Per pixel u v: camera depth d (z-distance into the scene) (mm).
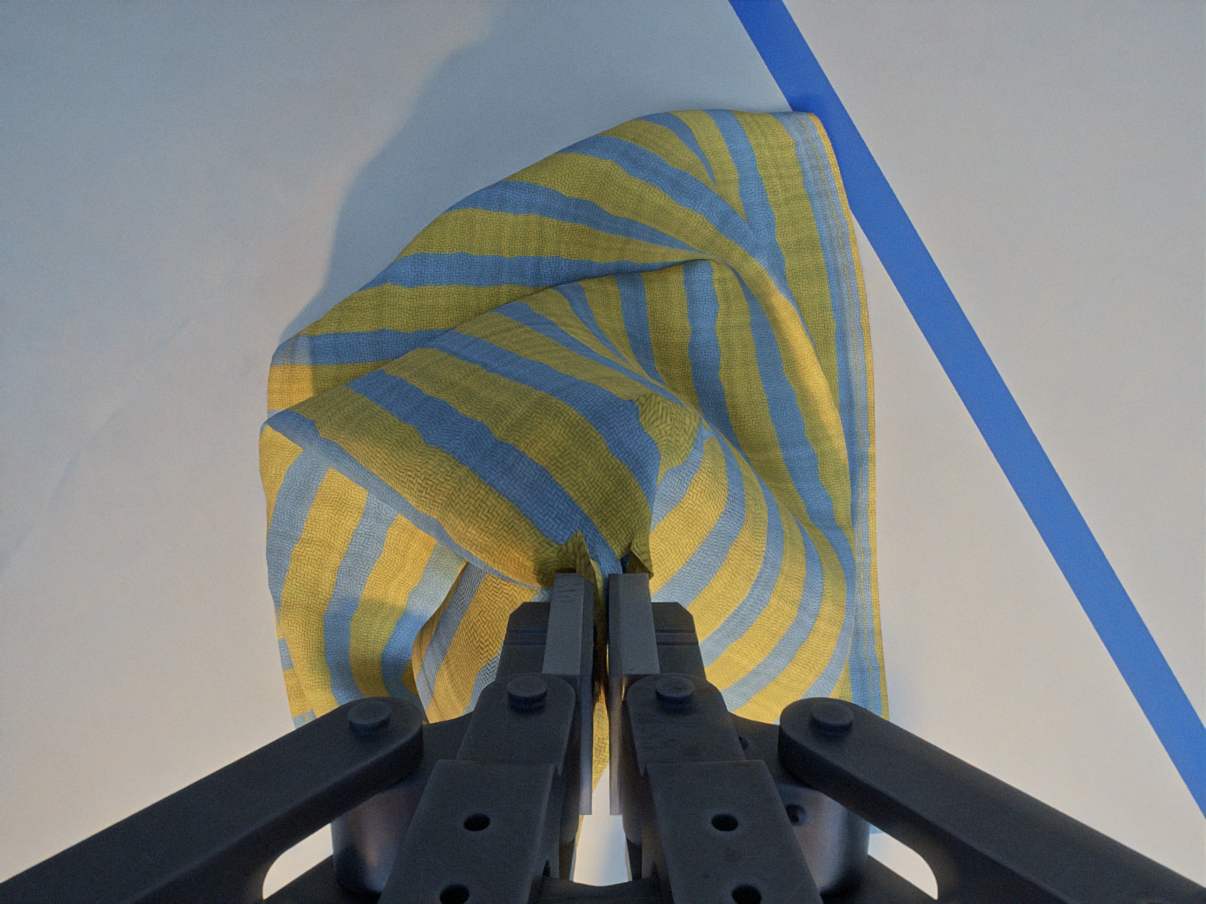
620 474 165
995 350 274
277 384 261
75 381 265
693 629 141
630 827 114
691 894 74
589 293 250
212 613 266
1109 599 275
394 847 105
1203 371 276
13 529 264
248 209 266
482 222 247
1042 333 274
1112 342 275
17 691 265
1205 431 276
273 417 217
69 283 264
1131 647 275
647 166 237
